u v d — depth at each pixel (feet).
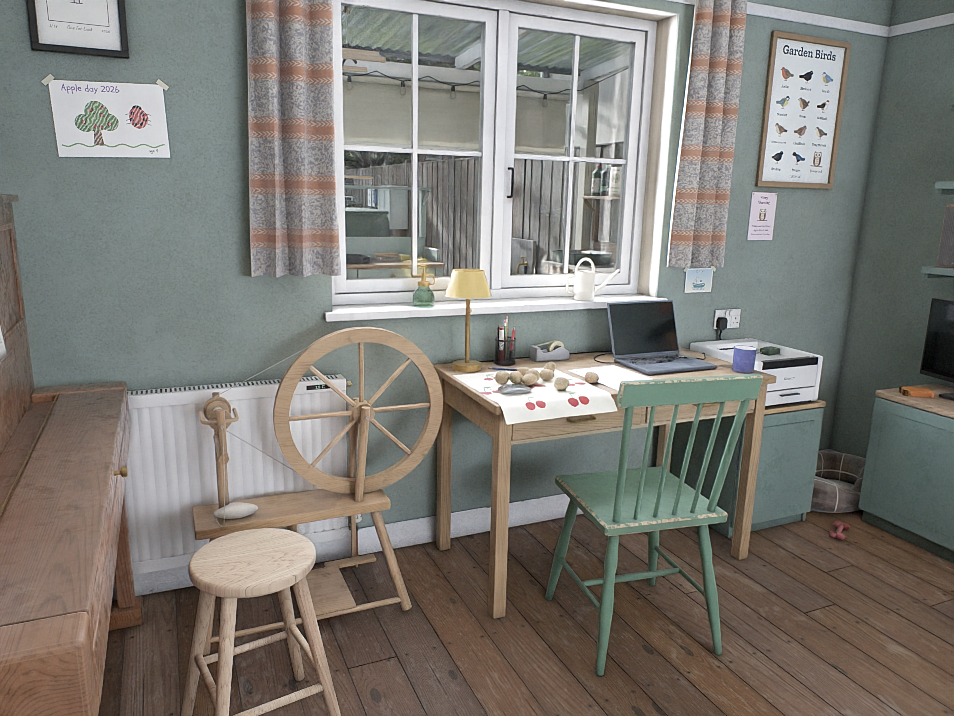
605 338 9.775
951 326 9.522
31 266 6.834
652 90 9.759
